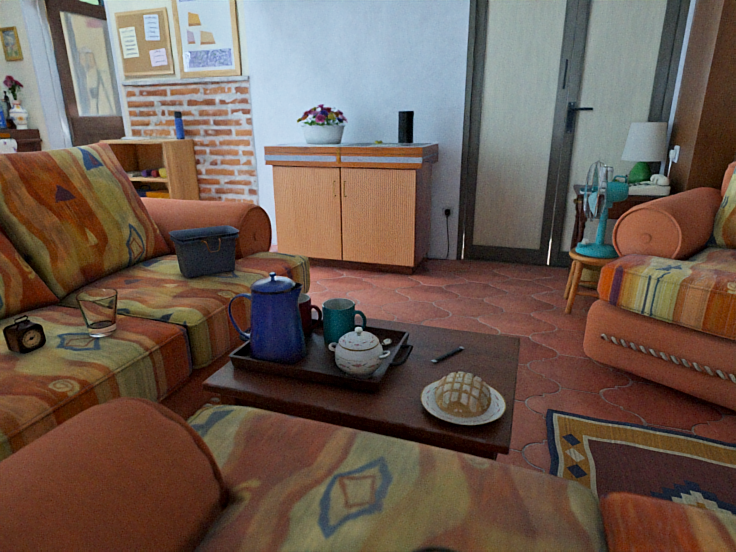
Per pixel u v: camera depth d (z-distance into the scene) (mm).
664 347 1637
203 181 3888
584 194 2356
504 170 3115
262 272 1629
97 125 4728
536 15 2797
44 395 913
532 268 3150
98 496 519
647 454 1397
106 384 1012
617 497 664
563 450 1412
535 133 2986
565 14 2737
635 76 2721
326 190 3002
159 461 588
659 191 2415
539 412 1614
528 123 2983
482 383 902
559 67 2825
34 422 867
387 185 2854
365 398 956
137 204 1741
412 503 633
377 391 980
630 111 2779
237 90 3542
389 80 3150
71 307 1416
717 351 1519
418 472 688
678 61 2600
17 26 4074
